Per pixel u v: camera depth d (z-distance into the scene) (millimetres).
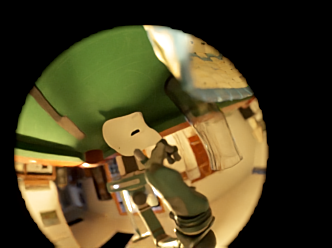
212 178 1263
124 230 1300
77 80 65
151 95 158
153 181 96
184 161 1567
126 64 74
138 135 260
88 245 626
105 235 1086
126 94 138
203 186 1323
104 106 147
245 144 879
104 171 2299
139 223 1533
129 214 566
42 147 124
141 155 141
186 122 264
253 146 694
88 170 2326
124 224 1585
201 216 61
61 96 71
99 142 288
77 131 174
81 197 2862
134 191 515
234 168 1017
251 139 744
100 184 2209
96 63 55
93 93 105
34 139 87
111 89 114
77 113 127
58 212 606
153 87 135
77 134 185
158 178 87
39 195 421
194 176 1449
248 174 729
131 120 215
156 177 89
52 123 103
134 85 121
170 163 139
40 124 77
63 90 64
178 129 312
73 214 2202
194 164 1489
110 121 192
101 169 2214
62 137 162
